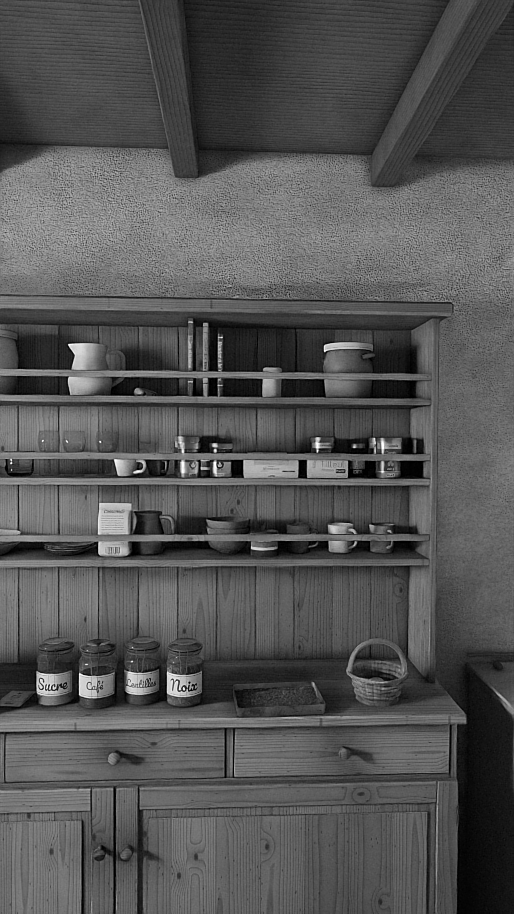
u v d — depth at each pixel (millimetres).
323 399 1944
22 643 2134
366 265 2216
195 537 1933
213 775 1753
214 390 2148
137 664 1788
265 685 1896
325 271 2207
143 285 2163
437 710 1780
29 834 1716
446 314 1919
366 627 2194
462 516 2244
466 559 2252
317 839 1758
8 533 2093
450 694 2266
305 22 1496
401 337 2177
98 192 2143
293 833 1754
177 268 2172
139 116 1935
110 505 1995
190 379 1962
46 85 1770
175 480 1926
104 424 2132
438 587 2254
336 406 2065
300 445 2168
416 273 2223
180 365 2141
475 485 2250
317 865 1759
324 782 1761
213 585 2163
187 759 1748
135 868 1730
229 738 1757
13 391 2011
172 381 2140
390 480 1961
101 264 2170
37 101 1854
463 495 2250
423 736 1781
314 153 2176
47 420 2122
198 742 1749
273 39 1560
